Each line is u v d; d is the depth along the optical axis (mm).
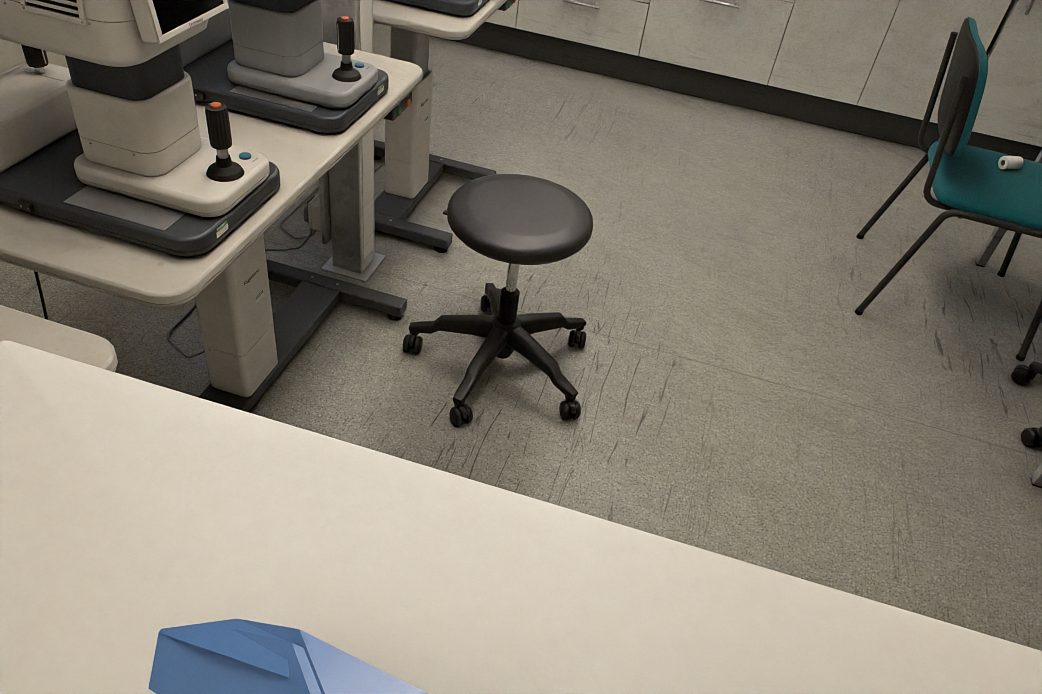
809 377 2359
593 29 3704
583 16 3681
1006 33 3235
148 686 89
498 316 2139
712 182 3196
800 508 1979
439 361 2230
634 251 2758
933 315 2672
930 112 2599
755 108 3771
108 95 1206
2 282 2272
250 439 117
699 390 2262
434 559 105
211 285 1756
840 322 2583
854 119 3670
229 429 118
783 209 3097
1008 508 2057
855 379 2376
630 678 96
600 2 3621
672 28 3599
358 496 111
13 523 102
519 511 112
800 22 3431
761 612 105
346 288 2331
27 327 1100
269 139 1564
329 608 98
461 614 100
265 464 114
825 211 3122
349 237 2404
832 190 3260
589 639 99
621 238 2811
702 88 3786
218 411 120
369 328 2301
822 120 3715
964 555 1927
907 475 2105
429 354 2247
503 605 101
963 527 1992
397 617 98
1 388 119
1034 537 1994
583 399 2182
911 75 3431
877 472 2101
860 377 2386
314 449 117
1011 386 2435
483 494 114
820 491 2028
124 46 1103
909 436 2218
